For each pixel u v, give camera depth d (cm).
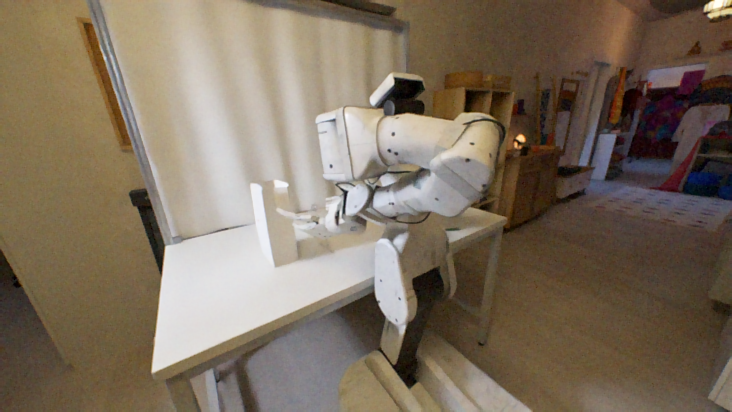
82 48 114.3
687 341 152.0
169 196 109.8
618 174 531.8
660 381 130.2
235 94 114.6
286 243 90.9
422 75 225.7
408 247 70.4
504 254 254.4
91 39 114.3
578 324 167.0
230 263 94.7
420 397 97.1
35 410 127.0
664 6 219.3
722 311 170.9
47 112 117.5
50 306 134.3
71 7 109.7
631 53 503.5
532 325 167.5
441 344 110.5
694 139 486.3
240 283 82.6
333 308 78.9
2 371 148.4
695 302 182.4
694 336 155.2
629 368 137.3
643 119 730.4
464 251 262.7
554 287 203.4
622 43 464.8
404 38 153.7
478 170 37.3
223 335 62.4
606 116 495.6
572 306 182.8
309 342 160.6
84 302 141.5
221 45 107.5
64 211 128.4
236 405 126.0
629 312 175.5
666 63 502.1
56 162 122.8
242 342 63.4
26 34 109.0
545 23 311.9
